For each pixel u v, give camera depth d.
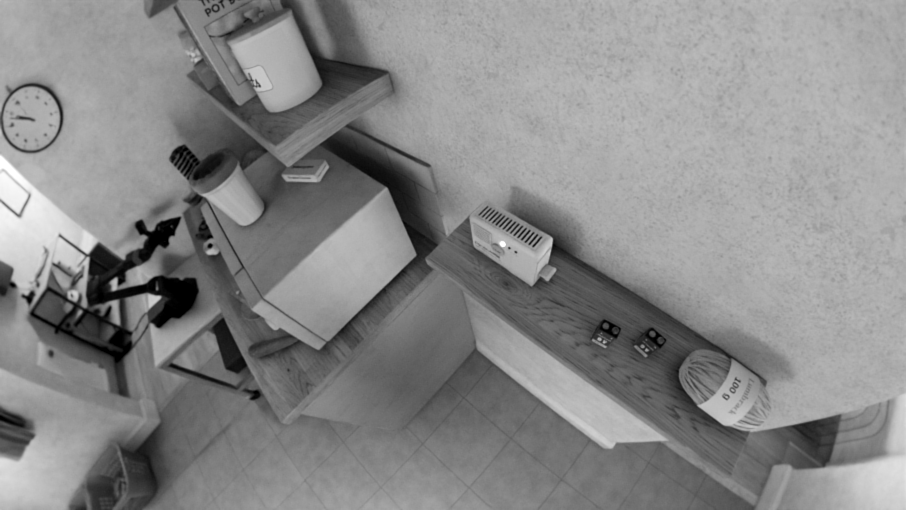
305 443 1.405
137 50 0.740
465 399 1.442
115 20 0.616
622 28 0.197
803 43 0.108
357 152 0.794
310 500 1.238
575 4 0.208
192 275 1.218
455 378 1.507
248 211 0.597
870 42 0.070
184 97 0.980
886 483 0.316
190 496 1.248
